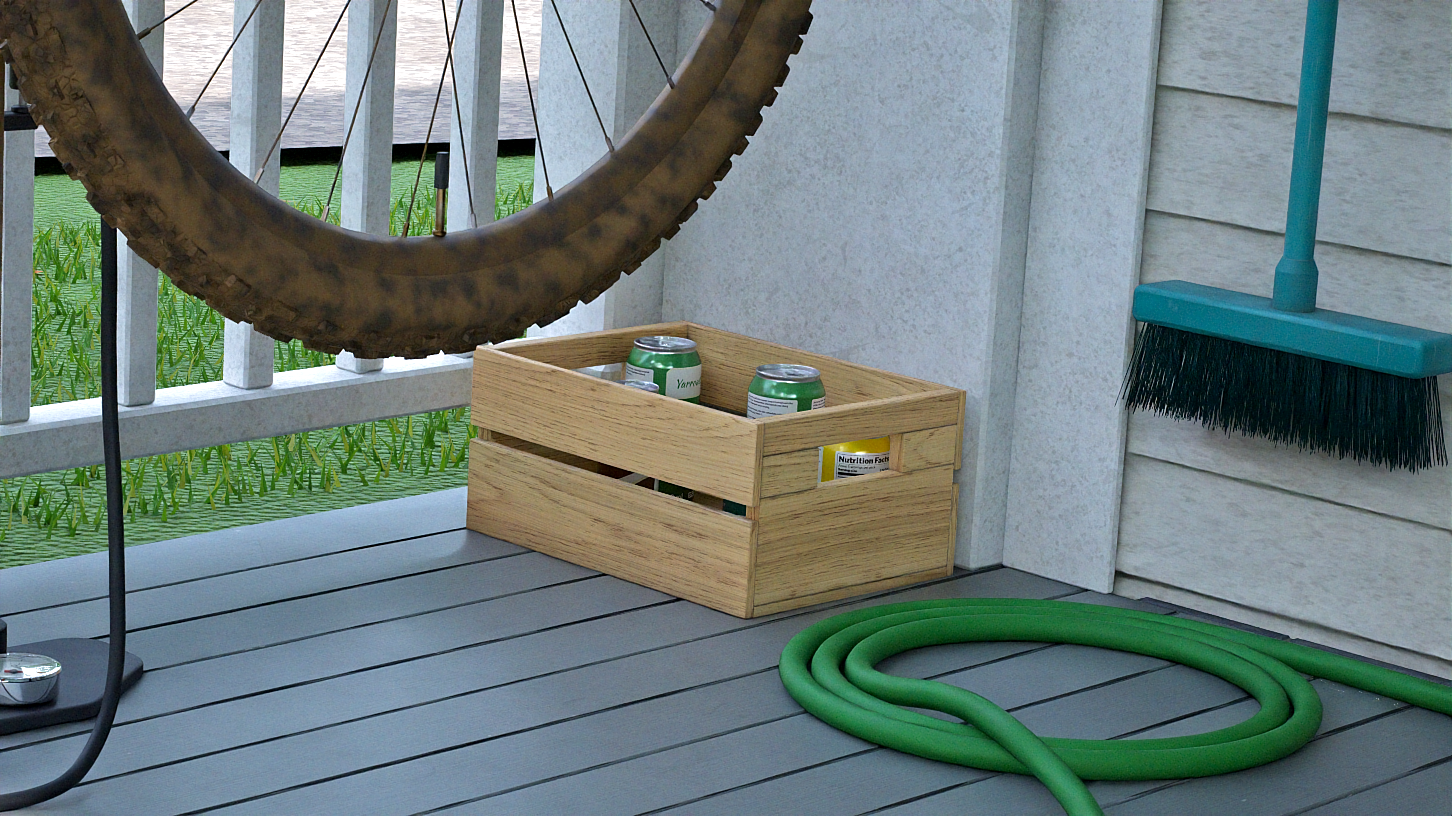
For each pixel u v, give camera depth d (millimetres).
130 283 2806
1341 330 2679
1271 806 2417
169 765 2364
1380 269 2745
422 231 4534
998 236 2929
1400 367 2646
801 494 2819
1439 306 2710
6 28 1969
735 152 2405
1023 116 2921
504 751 2437
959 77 2935
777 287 3103
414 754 2418
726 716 2547
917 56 2963
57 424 2764
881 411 2869
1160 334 2815
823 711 2533
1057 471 2961
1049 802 2397
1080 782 2353
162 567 2853
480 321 2239
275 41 2868
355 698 2537
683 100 2364
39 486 3035
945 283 2971
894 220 3002
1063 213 2925
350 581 2845
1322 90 2693
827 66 3033
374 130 2965
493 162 3073
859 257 3034
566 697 2569
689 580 2841
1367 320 2708
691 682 2624
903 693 2547
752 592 2801
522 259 2274
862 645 2673
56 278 4059
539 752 2439
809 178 3062
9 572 2812
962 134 2940
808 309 3081
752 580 2798
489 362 2986
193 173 2056
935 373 2990
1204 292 2787
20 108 2426
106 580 2805
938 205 2967
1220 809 2404
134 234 2049
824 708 2532
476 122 3049
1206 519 2883
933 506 2939
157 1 2772
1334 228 2760
